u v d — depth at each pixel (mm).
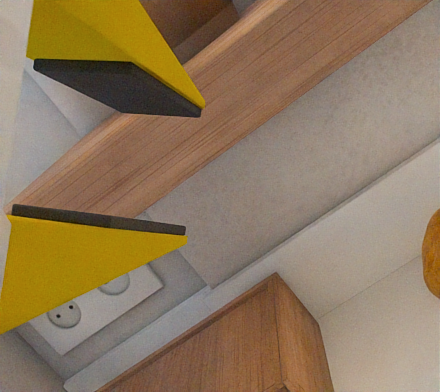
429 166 601
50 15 79
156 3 376
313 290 648
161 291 694
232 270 659
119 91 110
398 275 626
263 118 285
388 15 268
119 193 299
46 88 609
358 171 619
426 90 591
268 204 635
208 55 282
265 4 339
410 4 266
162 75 105
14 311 72
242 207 637
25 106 636
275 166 622
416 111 598
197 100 122
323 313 655
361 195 614
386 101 596
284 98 281
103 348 720
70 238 82
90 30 83
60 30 85
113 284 689
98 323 700
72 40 89
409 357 512
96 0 82
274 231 643
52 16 79
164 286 691
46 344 722
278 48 274
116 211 302
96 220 95
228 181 629
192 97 119
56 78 106
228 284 651
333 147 613
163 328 693
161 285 682
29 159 653
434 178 604
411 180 606
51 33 87
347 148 612
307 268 640
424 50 580
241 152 619
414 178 605
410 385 484
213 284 666
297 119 606
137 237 102
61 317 705
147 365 662
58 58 100
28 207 99
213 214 641
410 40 578
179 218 644
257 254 652
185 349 632
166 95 110
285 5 269
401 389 487
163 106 119
